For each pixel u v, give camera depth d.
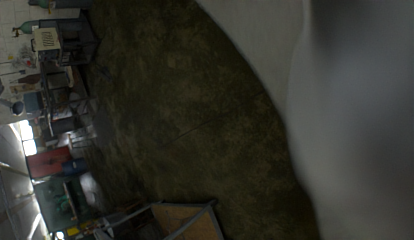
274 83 0.143
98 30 2.577
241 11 0.163
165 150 1.622
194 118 1.260
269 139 0.737
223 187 1.033
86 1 2.534
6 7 2.215
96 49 2.756
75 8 2.801
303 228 0.415
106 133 2.940
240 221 0.861
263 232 0.665
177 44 1.304
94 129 3.497
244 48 0.170
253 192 0.805
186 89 1.298
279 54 0.133
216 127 1.084
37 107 4.243
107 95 2.656
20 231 4.988
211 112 1.112
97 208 4.877
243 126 0.895
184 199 1.424
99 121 3.149
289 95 0.051
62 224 4.209
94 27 2.694
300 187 0.515
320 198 0.078
